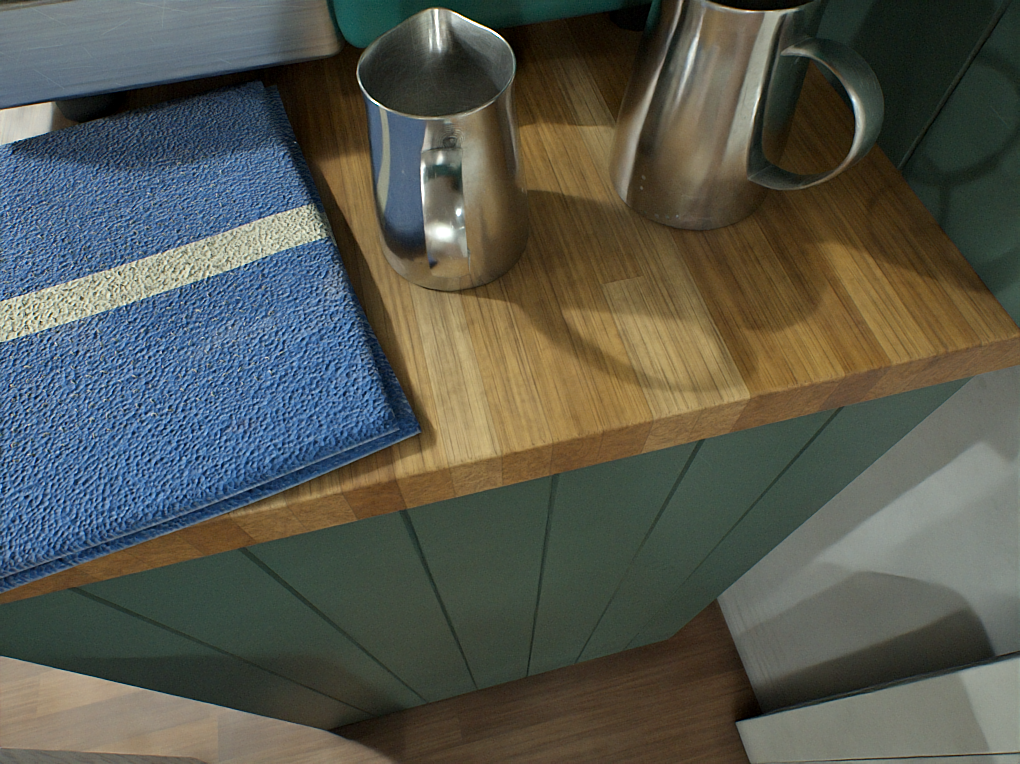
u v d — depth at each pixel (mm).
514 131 278
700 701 1062
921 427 565
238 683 599
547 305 320
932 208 343
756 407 305
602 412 291
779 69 274
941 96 323
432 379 301
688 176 314
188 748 1041
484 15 360
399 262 320
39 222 340
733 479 432
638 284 326
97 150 364
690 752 1027
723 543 587
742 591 1019
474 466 285
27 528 257
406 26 278
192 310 311
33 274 322
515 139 281
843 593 739
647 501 428
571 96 397
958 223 329
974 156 312
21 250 331
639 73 304
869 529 665
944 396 392
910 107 343
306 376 290
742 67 271
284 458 270
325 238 329
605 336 311
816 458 437
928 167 340
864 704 666
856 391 318
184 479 266
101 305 313
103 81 349
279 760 1030
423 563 430
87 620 367
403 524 358
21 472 270
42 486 266
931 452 559
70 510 261
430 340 311
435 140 256
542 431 287
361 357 294
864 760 689
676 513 469
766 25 256
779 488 478
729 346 307
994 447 495
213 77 412
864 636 721
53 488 265
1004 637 530
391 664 700
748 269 329
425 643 648
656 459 367
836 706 722
